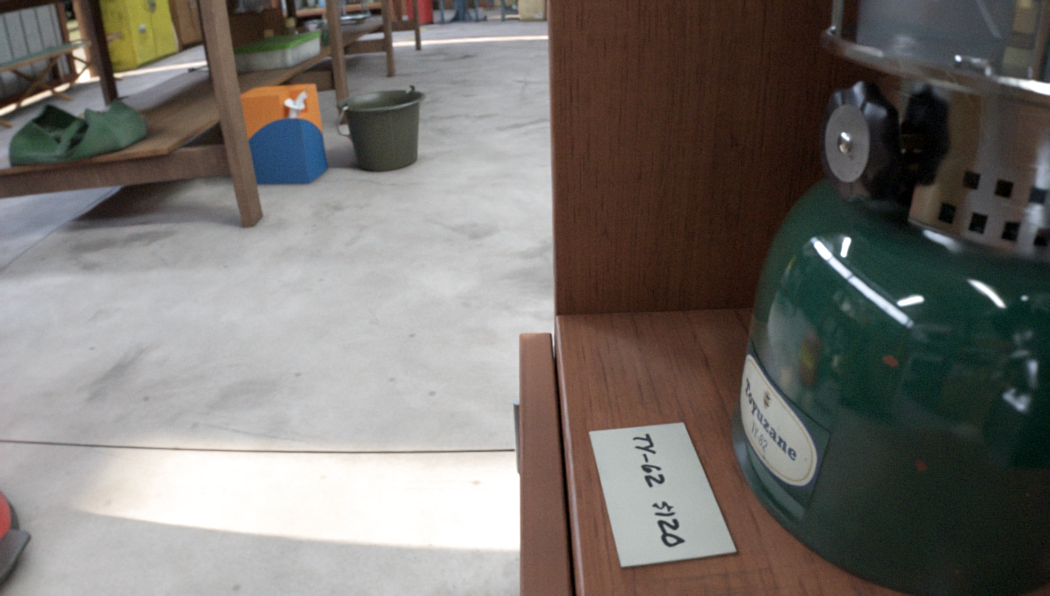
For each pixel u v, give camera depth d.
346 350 1.280
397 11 7.214
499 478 0.962
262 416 1.101
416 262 1.617
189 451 1.018
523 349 0.362
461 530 0.874
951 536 0.170
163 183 2.345
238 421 1.089
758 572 0.201
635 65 0.290
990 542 0.166
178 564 0.810
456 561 0.827
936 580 0.179
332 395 1.152
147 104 2.461
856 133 0.170
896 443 0.170
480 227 1.794
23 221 2.096
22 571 0.776
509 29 6.150
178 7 6.759
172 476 0.964
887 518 0.180
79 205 2.199
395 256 1.653
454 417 1.091
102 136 1.734
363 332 1.337
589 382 0.299
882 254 0.174
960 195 0.162
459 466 0.987
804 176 0.315
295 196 2.098
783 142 0.307
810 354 0.191
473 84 3.633
